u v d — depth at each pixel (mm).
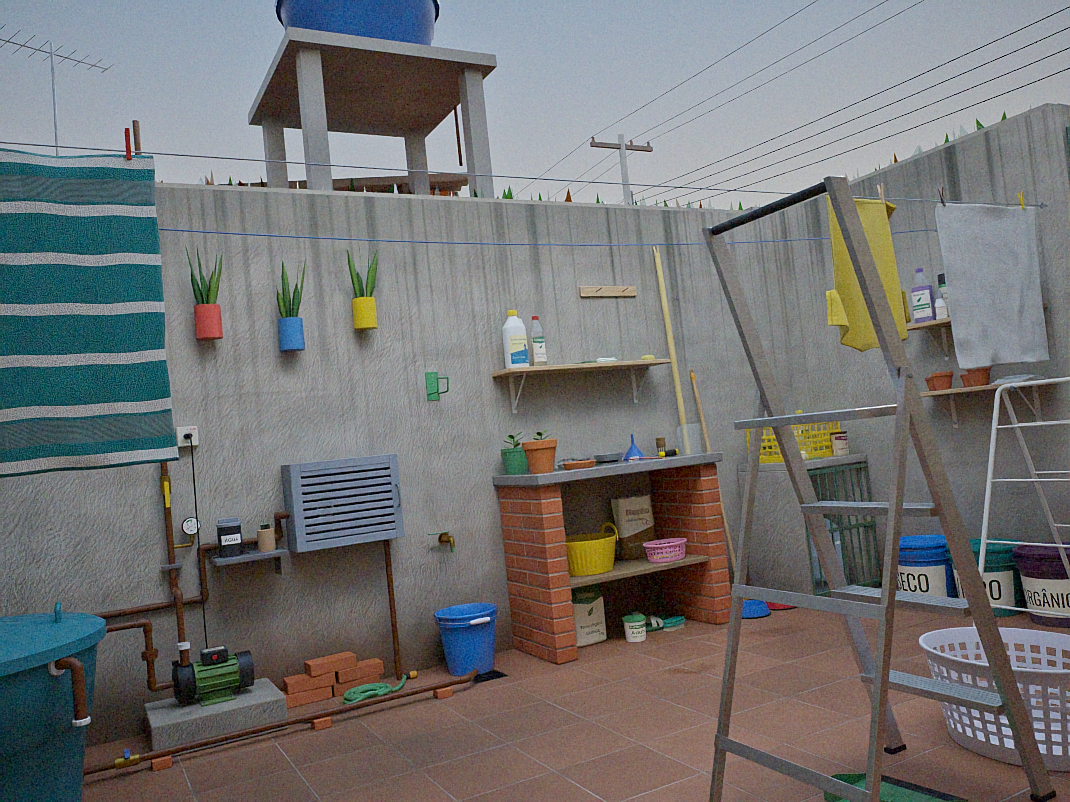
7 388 1788
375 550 3702
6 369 1790
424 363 3887
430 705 3216
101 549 3212
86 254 1881
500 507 3981
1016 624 3497
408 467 3806
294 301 3550
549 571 3616
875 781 1706
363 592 3661
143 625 3064
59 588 3137
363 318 3672
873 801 1698
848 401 4592
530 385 4132
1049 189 3591
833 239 2999
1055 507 3659
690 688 3097
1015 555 3525
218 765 2799
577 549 3808
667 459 3920
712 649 3595
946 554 3775
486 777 2464
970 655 2536
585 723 2837
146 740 3147
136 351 1909
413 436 3830
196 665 3129
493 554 3960
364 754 2759
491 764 2560
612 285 4410
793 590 4351
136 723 3212
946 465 4103
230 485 3448
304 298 3657
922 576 3919
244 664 3168
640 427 4411
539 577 3688
